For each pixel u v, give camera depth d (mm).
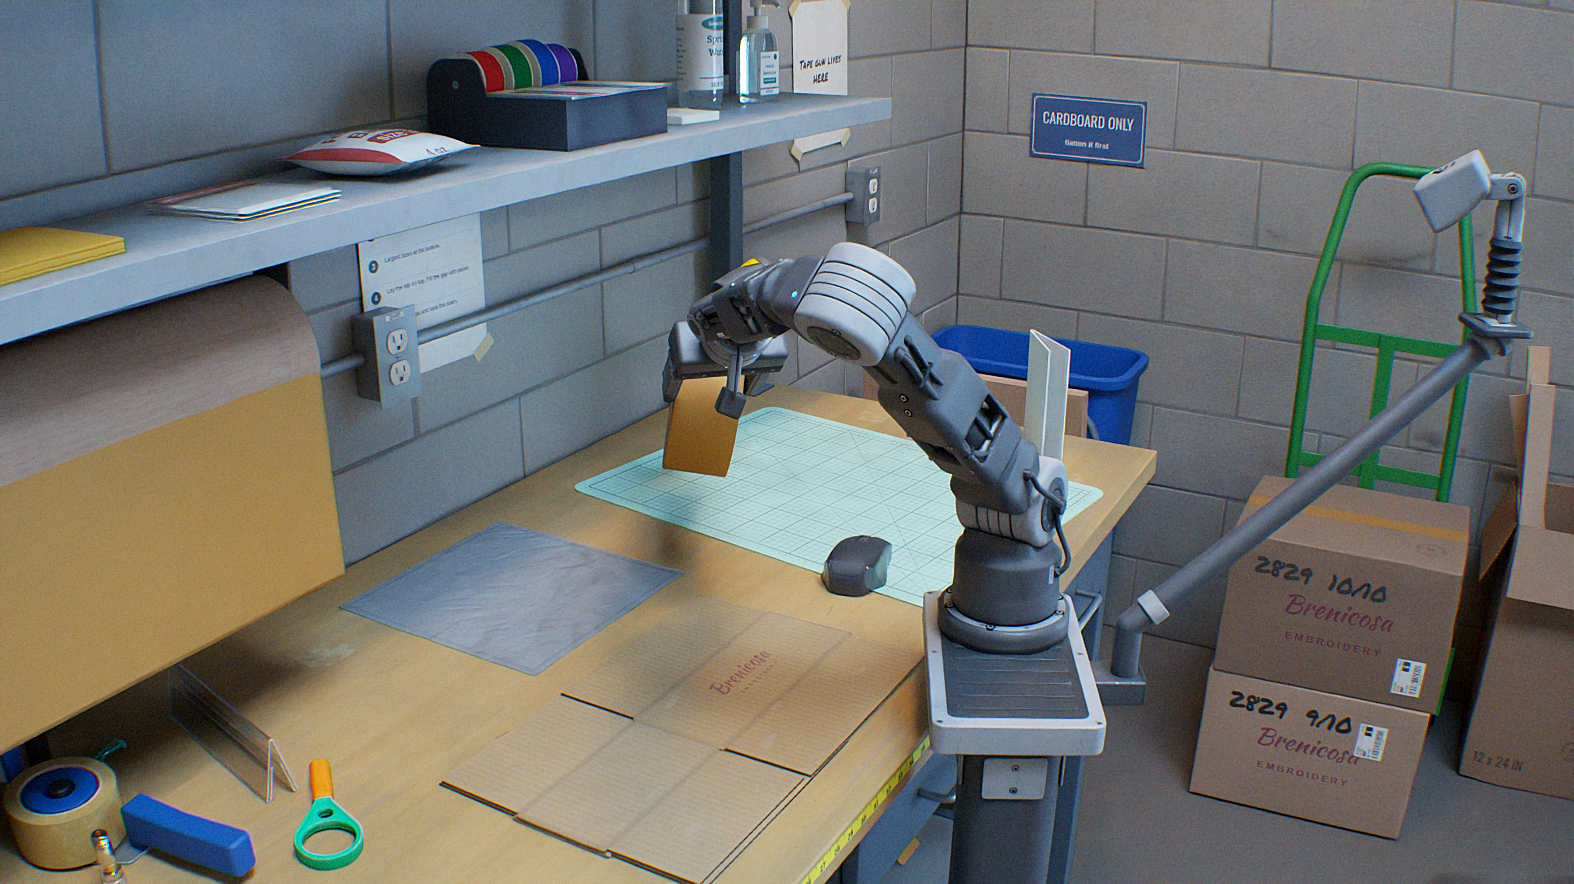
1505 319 1119
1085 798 2592
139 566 1004
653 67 1969
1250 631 2424
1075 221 3034
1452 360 1137
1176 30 2783
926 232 3005
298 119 1392
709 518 1707
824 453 1934
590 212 1898
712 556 1603
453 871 1021
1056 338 3060
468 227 1668
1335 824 2446
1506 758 2512
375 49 1473
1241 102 2761
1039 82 2976
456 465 1731
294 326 1130
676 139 1501
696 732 1218
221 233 994
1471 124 2522
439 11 1552
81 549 950
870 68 2616
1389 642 2292
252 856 986
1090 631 2024
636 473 1855
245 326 1090
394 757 1175
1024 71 2986
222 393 1058
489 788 1123
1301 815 2478
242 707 1243
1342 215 2518
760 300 1010
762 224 2301
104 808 990
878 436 2004
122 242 930
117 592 987
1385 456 2825
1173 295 2970
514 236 1759
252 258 1000
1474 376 2672
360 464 1575
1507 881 2232
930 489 1804
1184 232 2914
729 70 2047
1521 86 2444
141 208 1124
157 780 1113
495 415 1786
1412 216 2646
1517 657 2447
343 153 1219
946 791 1447
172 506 1027
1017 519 1175
